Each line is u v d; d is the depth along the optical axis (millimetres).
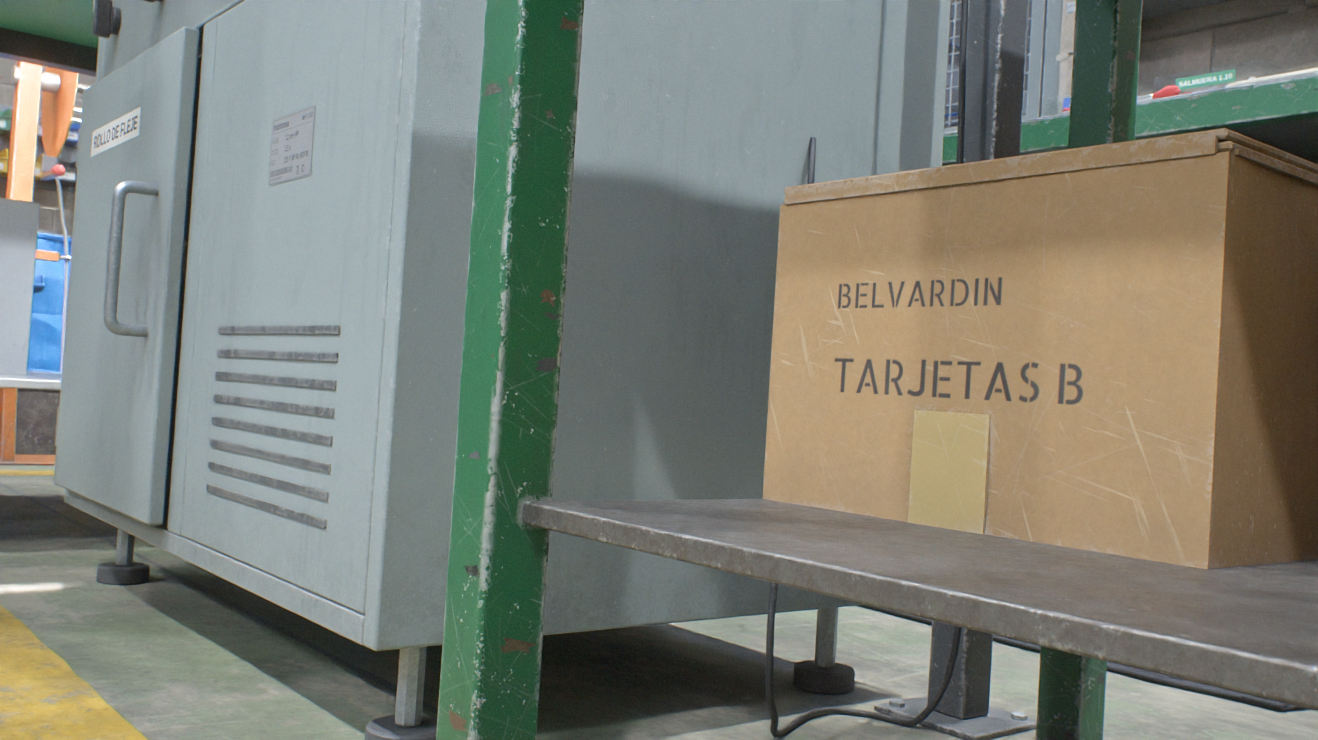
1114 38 967
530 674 623
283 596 907
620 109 901
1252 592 445
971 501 603
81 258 1402
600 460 895
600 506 614
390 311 797
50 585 1402
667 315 933
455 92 812
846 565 449
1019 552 527
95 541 1756
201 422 1083
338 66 892
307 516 878
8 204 1827
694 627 1394
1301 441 565
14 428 2877
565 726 955
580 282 880
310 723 920
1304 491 567
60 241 3528
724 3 965
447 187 810
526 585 620
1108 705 1140
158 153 1183
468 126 819
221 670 1062
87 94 1432
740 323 982
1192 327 520
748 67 982
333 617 835
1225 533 518
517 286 613
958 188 625
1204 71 2825
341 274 863
